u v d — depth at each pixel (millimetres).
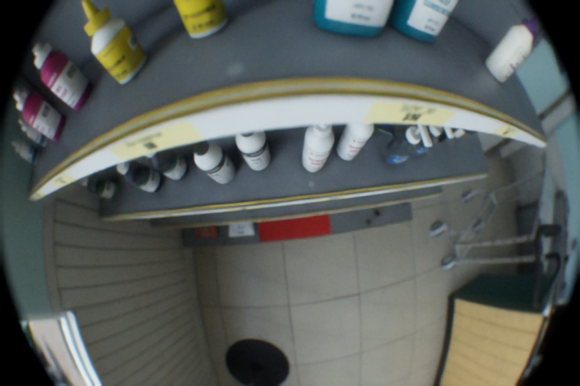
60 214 225
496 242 490
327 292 1036
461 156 424
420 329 931
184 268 953
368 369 877
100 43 56
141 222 650
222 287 1045
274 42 108
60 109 124
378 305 1003
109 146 96
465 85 106
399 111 112
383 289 1027
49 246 157
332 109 110
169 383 445
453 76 108
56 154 98
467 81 109
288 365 901
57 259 181
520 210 989
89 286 287
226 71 102
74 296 206
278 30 113
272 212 703
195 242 974
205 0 82
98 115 102
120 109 100
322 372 891
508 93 119
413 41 116
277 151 424
